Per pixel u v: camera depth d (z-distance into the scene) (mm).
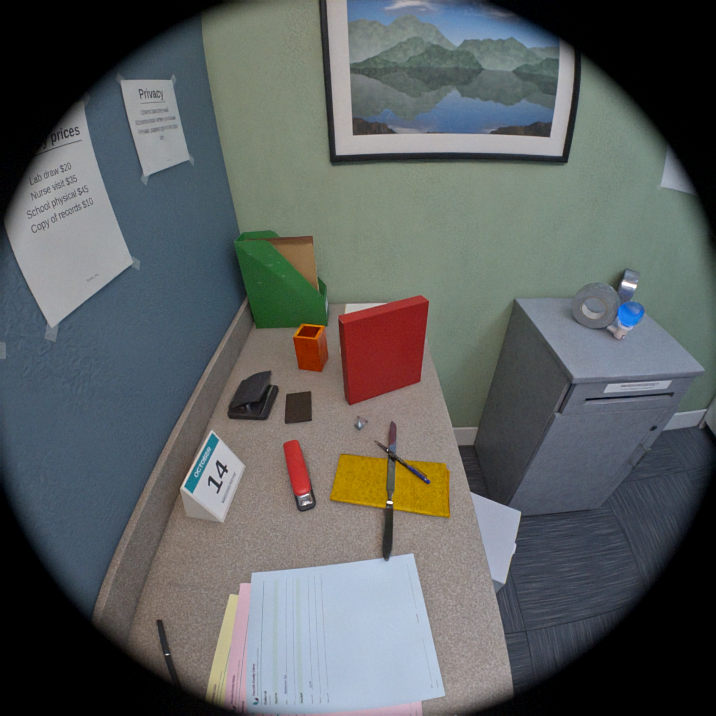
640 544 1267
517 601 1171
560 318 1115
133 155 542
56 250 388
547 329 1064
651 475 1536
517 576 1247
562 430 1025
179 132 689
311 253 993
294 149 941
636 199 993
